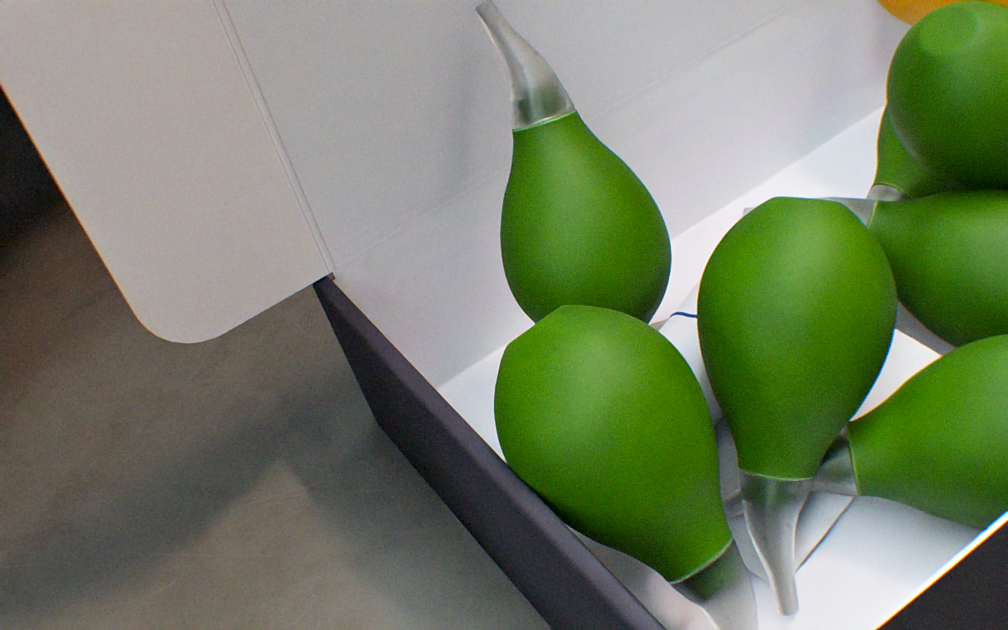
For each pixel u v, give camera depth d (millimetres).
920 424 339
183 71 348
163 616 424
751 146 511
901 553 363
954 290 382
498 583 398
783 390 327
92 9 318
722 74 482
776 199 342
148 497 475
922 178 450
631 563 388
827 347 321
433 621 392
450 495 409
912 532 367
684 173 497
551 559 317
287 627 406
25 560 465
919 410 341
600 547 396
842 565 365
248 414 499
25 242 667
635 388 311
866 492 356
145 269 361
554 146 392
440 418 353
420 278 448
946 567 272
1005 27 364
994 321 379
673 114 478
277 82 374
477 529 398
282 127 383
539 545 321
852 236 328
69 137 325
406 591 405
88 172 334
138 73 336
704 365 352
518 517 325
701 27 463
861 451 352
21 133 786
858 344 323
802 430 333
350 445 468
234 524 451
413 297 450
